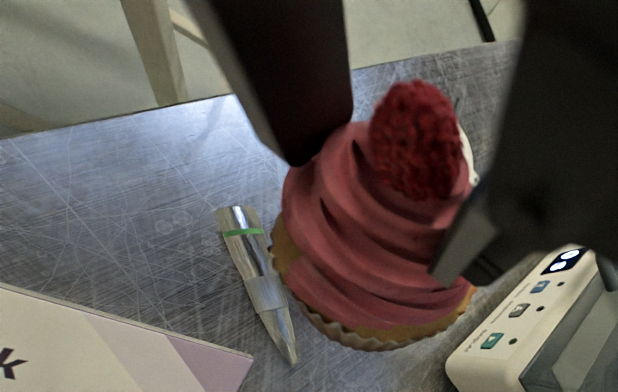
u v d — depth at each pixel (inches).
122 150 6.09
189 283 6.66
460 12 57.02
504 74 13.54
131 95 29.45
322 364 8.34
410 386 10.04
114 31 28.87
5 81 24.92
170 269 6.47
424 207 2.70
